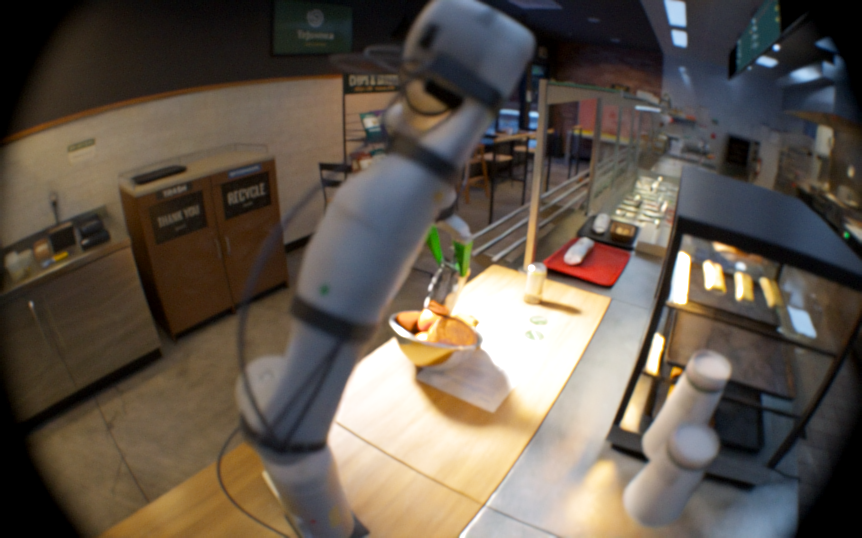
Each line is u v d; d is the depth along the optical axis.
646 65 6.927
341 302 0.331
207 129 2.594
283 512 0.569
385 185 0.322
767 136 5.870
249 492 0.596
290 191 3.469
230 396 1.898
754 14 2.339
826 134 4.911
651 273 1.470
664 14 3.534
